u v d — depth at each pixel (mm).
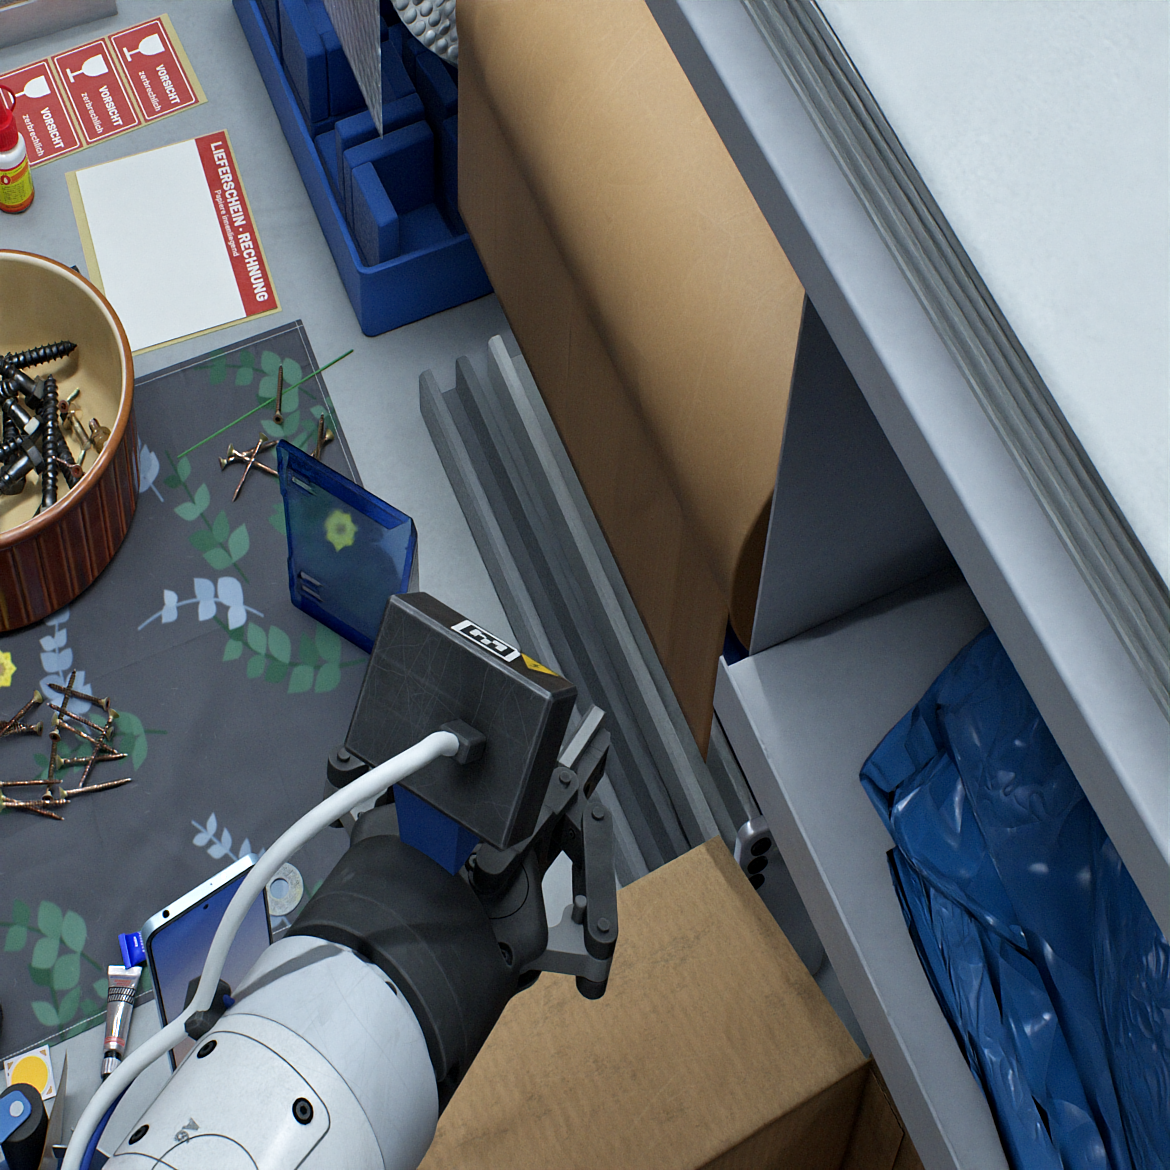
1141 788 484
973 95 568
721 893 1036
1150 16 591
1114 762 488
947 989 714
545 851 719
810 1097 944
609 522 1080
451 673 620
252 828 1245
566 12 1030
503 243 1148
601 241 994
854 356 572
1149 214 546
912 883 737
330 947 613
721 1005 985
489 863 681
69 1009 1173
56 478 1353
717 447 916
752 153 607
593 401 1057
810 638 800
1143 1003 674
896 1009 714
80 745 1270
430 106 1526
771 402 894
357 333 1475
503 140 1101
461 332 1482
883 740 771
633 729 1260
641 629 1332
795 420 704
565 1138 938
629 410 1005
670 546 993
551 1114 948
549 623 1330
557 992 999
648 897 1038
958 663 778
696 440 930
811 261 585
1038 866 722
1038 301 525
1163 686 496
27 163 1503
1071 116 565
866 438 734
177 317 1470
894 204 571
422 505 1392
